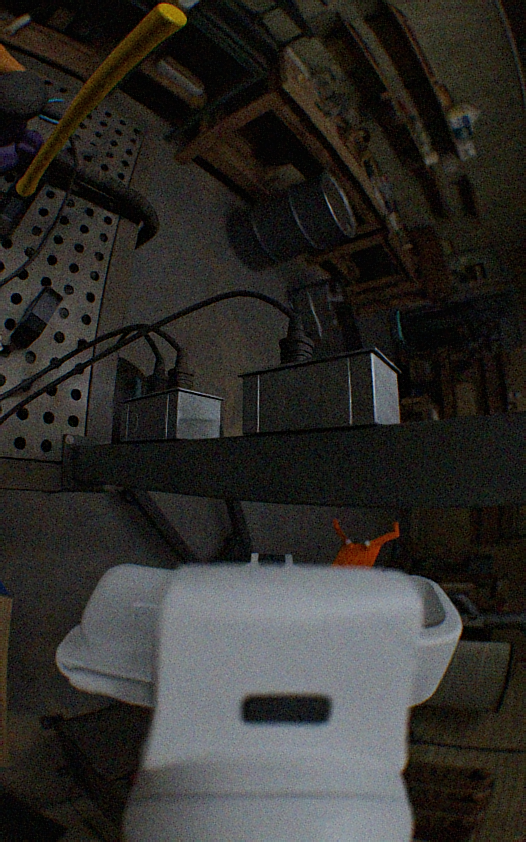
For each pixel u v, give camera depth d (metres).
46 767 0.793
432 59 1.297
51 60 0.898
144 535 1.492
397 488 0.187
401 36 1.181
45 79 0.394
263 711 0.061
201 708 0.063
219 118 1.761
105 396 0.521
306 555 2.550
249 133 1.986
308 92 1.435
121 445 0.376
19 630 0.959
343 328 2.620
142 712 1.103
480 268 8.295
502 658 1.349
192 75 1.433
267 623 0.067
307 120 1.522
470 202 2.679
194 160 1.972
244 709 0.061
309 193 1.781
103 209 0.528
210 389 1.927
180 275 1.819
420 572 3.601
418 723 1.525
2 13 0.555
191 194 1.930
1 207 0.347
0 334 0.392
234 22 1.100
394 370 0.243
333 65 1.537
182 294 1.821
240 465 0.263
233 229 2.146
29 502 1.106
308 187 1.786
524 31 1.170
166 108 1.780
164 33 0.176
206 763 0.057
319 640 0.066
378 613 0.067
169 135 1.735
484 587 3.873
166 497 1.618
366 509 3.586
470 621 1.952
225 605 0.069
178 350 0.366
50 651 1.030
